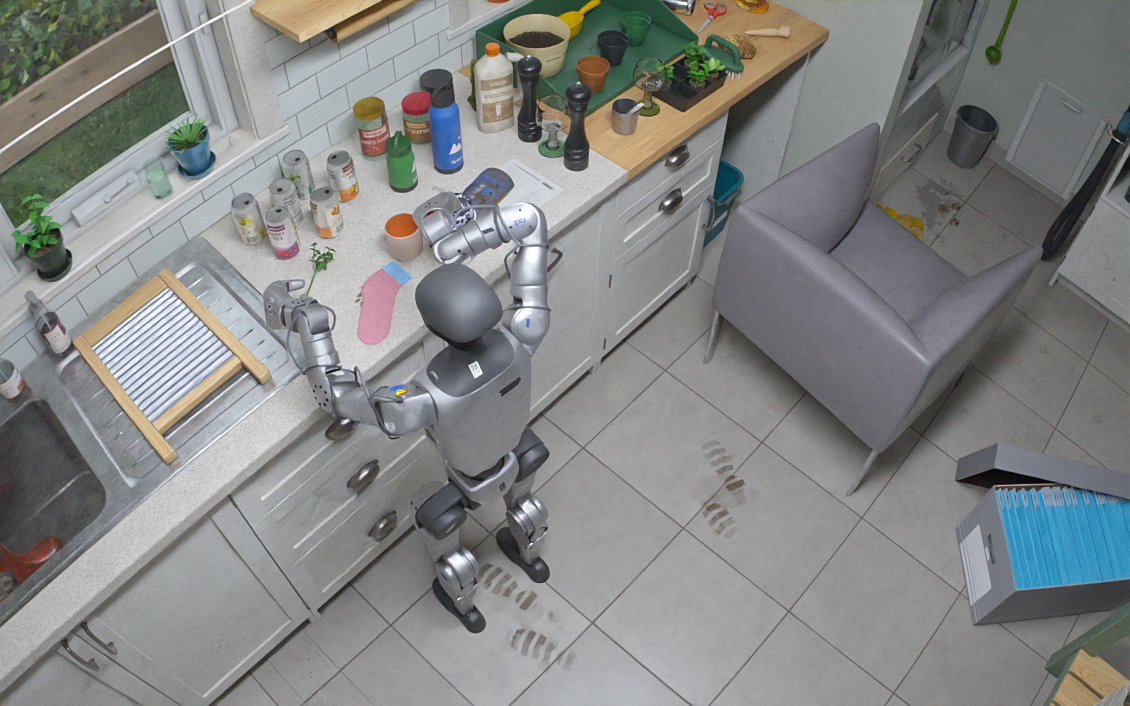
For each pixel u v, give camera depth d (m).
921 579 2.444
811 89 2.766
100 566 1.461
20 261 1.677
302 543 1.995
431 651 2.307
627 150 2.131
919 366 2.032
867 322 2.104
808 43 2.464
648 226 2.441
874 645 2.327
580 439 2.708
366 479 2.006
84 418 1.645
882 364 2.129
